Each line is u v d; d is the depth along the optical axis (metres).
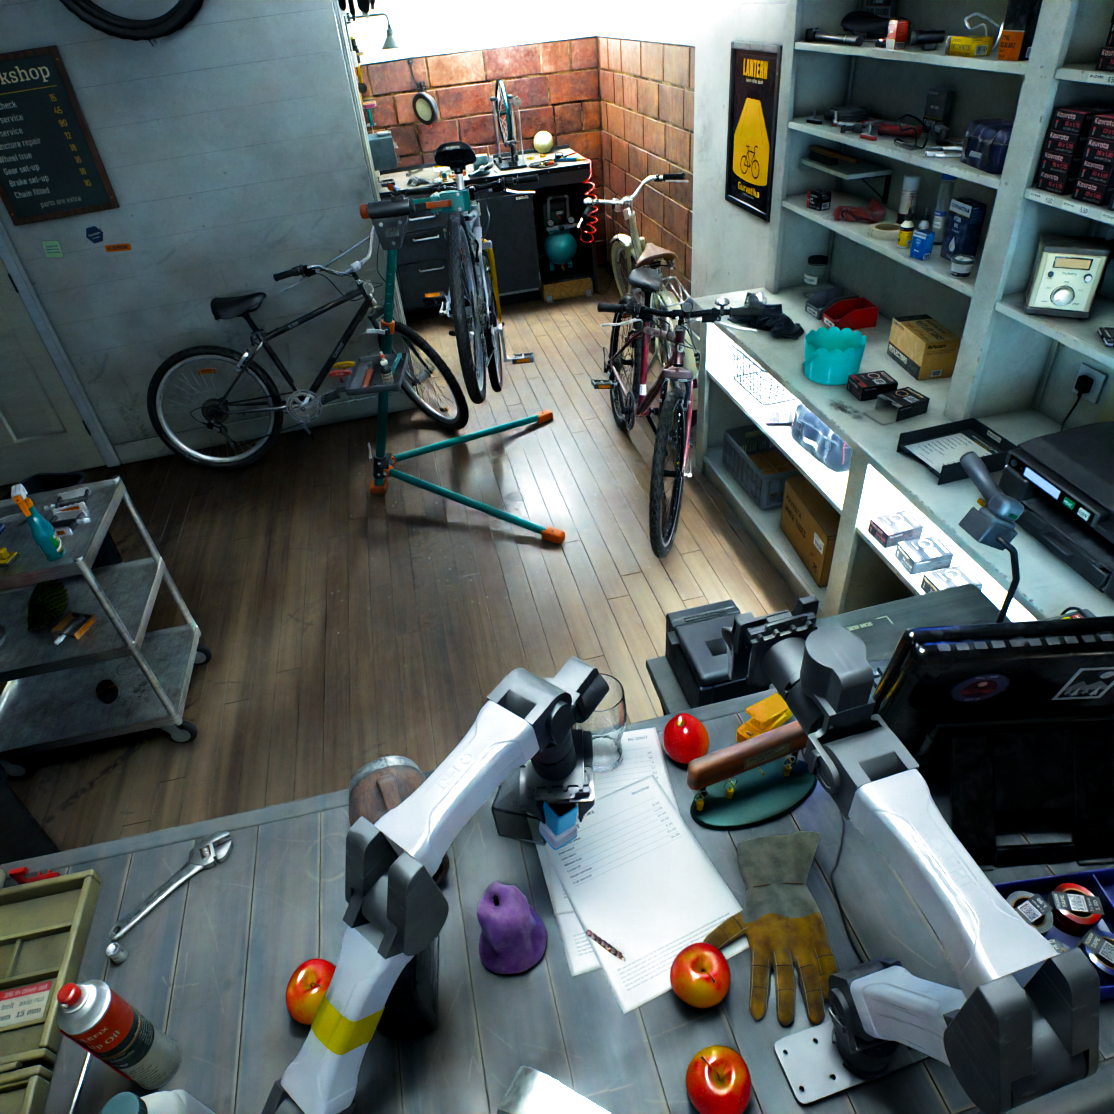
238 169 3.341
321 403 3.753
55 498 2.244
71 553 1.995
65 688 2.475
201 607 2.995
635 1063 0.866
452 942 1.001
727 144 3.455
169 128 3.182
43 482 3.011
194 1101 0.767
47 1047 0.899
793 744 1.076
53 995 0.944
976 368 1.943
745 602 2.743
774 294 2.979
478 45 4.920
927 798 0.643
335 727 2.441
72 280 3.454
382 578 3.042
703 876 1.044
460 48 4.908
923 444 1.957
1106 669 0.902
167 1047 0.880
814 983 0.896
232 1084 0.880
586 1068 0.866
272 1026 0.931
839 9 2.448
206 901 1.075
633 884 1.044
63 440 3.901
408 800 0.739
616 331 3.884
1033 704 0.970
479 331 2.878
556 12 4.912
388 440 3.968
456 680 2.563
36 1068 0.873
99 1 2.865
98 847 1.160
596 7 4.943
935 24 2.144
